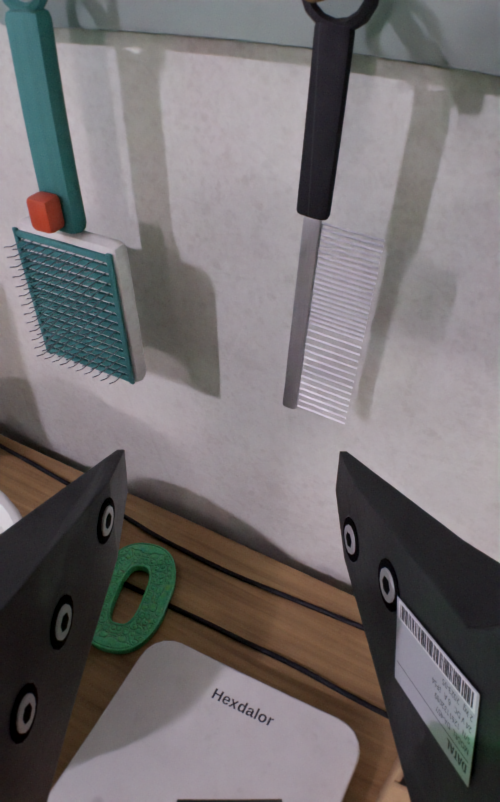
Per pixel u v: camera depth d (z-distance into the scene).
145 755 0.343
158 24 0.247
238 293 0.340
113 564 0.115
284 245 0.306
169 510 0.531
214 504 0.489
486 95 0.221
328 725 0.356
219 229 0.320
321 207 0.231
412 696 0.088
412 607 0.088
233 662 0.404
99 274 0.308
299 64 0.248
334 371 0.341
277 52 0.249
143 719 0.359
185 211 0.323
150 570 0.448
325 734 0.352
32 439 0.576
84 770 0.335
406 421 0.338
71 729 0.370
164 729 0.355
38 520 0.094
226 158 0.292
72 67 0.301
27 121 0.272
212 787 0.330
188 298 0.362
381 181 0.262
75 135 0.328
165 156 0.308
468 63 0.202
